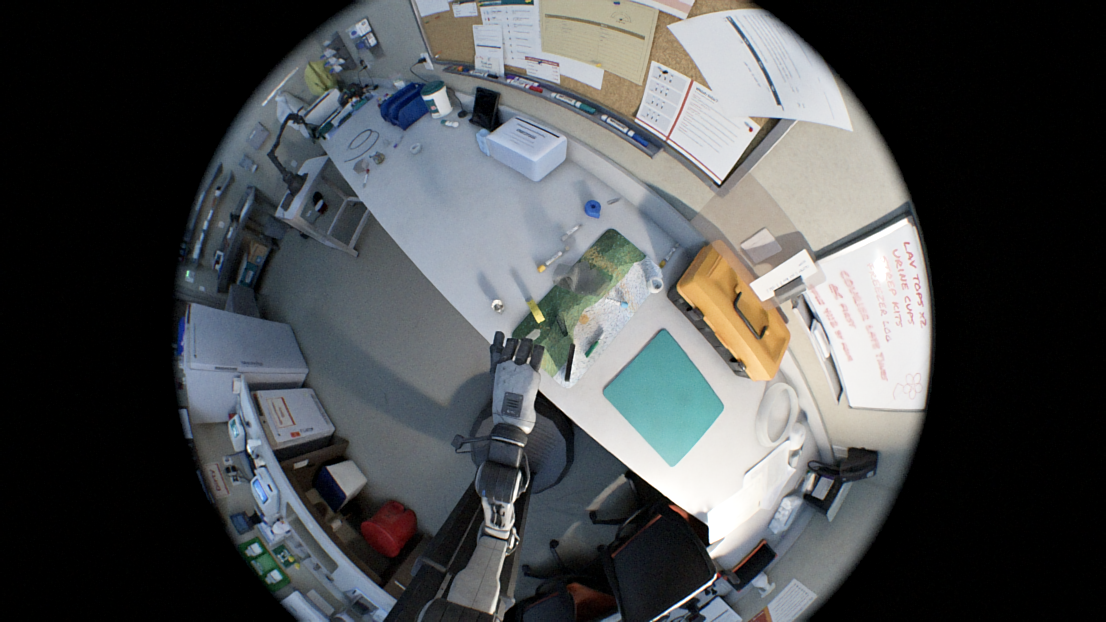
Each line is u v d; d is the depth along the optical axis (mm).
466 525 599
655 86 316
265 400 864
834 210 204
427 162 764
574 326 698
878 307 173
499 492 356
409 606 211
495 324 701
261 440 633
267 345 1096
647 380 681
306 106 811
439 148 772
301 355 1519
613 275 712
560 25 251
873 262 151
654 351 689
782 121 168
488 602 238
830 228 240
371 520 1065
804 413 654
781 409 668
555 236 726
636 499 1315
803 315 420
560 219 732
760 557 532
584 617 870
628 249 720
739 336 526
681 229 660
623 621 460
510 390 440
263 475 539
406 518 1310
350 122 837
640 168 601
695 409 672
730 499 636
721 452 659
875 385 226
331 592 424
